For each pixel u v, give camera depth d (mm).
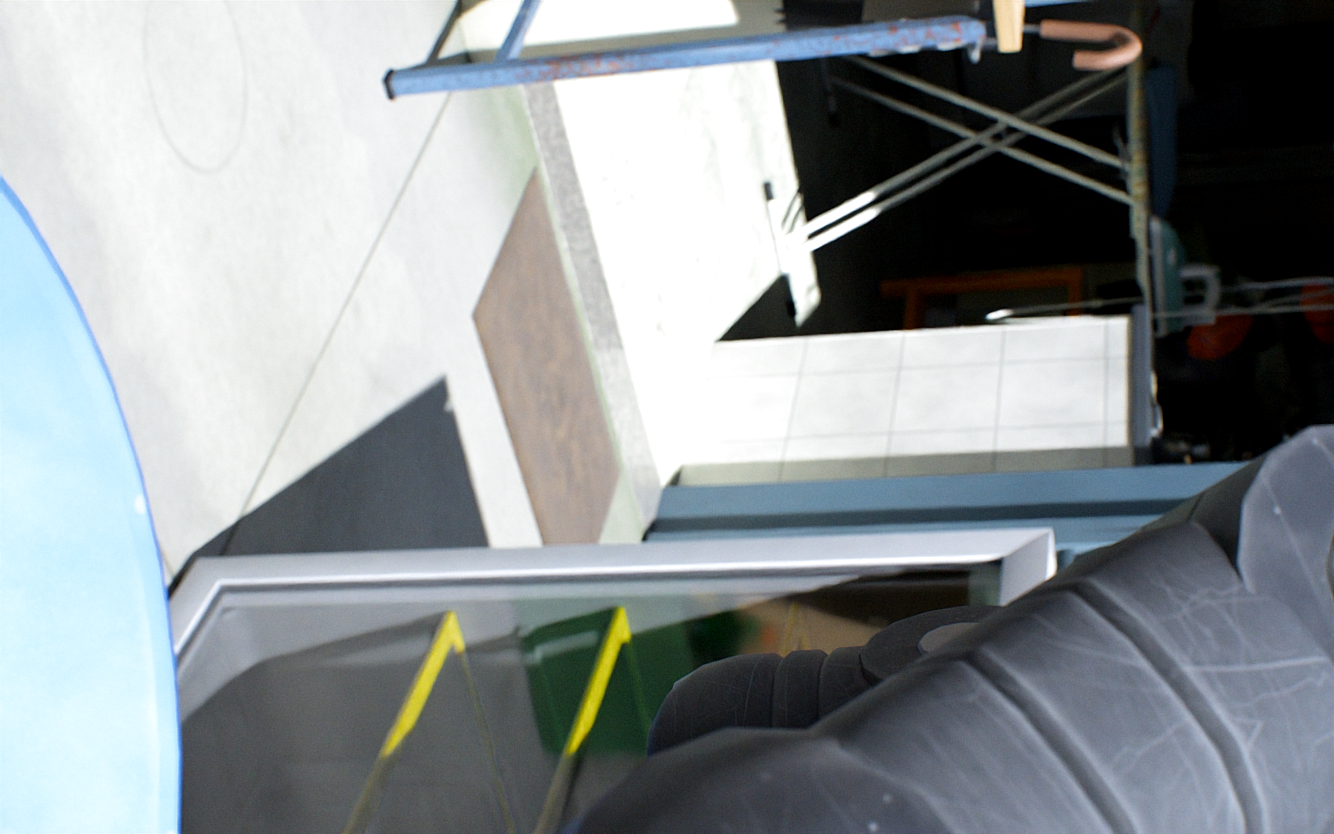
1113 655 130
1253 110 8984
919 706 126
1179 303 4553
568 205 3337
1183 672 130
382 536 2536
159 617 1560
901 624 209
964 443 3826
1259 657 132
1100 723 127
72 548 1538
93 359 1484
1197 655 131
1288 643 133
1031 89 7442
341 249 2459
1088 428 3788
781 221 4991
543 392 3154
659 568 1885
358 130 2526
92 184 1918
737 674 205
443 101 2817
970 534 1838
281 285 2298
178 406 2055
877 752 124
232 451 2163
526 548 1950
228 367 2165
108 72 1957
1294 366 6339
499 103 3041
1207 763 127
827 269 5555
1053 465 3726
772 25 2802
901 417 3925
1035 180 8556
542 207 3191
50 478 1518
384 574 1955
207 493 2105
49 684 1558
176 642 1919
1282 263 8279
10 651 1556
